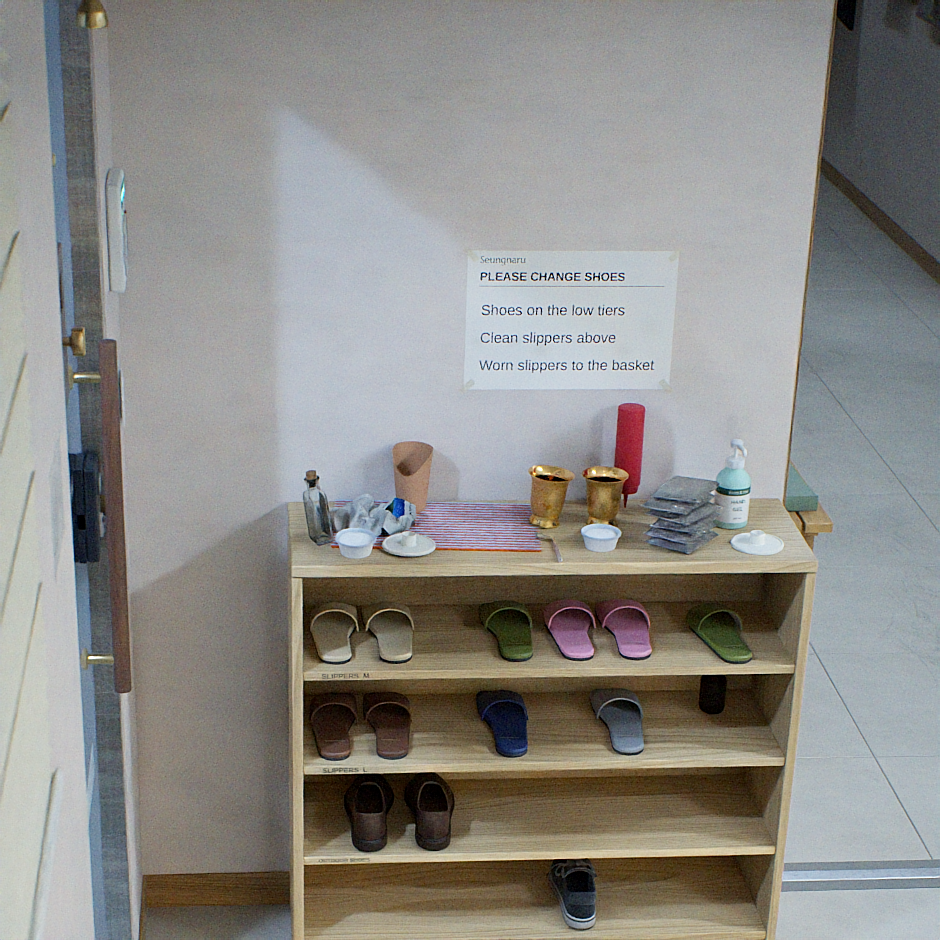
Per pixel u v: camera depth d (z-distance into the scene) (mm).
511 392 4214
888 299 9070
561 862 4578
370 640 4227
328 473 4255
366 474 4263
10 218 1902
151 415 4169
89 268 3604
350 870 4623
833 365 8233
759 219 4105
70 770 2765
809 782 5248
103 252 3637
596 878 4622
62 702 2662
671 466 4315
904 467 7248
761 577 4432
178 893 4646
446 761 4218
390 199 4024
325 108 3938
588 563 4034
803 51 3971
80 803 2923
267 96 3919
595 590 4411
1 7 2097
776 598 4320
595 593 4414
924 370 8209
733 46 3955
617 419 4205
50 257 2600
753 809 4496
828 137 11024
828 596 6262
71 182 3538
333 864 4645
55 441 2626
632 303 4155
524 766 4226
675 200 4074
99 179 3565
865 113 10370
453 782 4564
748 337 4208
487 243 4078
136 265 4035
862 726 5524
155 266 4040
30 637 2001
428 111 3957
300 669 4081
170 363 4126
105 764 4023
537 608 4386
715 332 4198
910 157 9691
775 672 4184
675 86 3978
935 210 9358
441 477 4280
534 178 4031
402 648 4160
